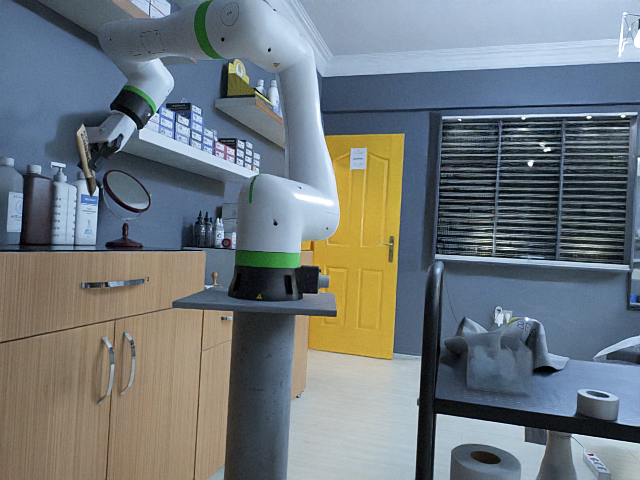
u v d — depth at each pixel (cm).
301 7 334.5
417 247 416.6
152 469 143.9
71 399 111.3
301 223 95.0
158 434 146.0
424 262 414.6
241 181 254.0
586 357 377.7
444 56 399.0
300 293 94.5
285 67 109.1
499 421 60.1
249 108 246.3
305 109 110.5
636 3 307.1
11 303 94.8
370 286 415.4
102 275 119.1
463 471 63.7
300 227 94.7
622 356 210.7
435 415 96.0
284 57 105.9
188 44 104.2
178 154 180.5
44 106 145.3
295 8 331.4
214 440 182.0
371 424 258.3
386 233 411.8
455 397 63.1
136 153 183.3
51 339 104.8
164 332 146.4
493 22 342.7
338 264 425.4
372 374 359.3
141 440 137.9
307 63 112.4
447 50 393.1
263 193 89.6
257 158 250.7
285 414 92.9
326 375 349.8
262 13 95.7
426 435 62.2
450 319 407.4
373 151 417.6
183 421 159.7
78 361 112.8
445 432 252.7
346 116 437.4
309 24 357.8
